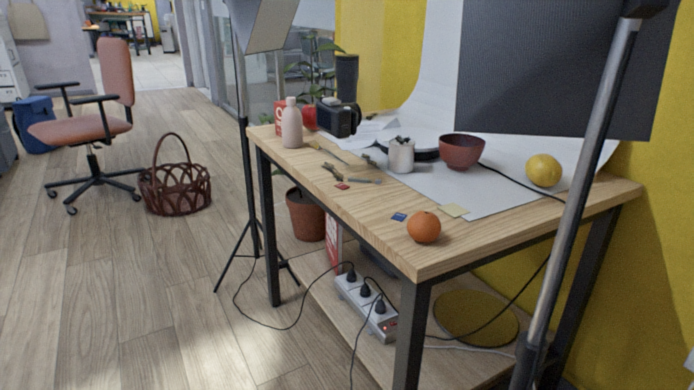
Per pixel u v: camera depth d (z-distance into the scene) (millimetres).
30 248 1984
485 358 1126
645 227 958
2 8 4536
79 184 2683
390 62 1688
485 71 470
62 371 1328
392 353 1138
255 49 1284
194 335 1479
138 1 10951
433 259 648
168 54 9422
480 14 486
